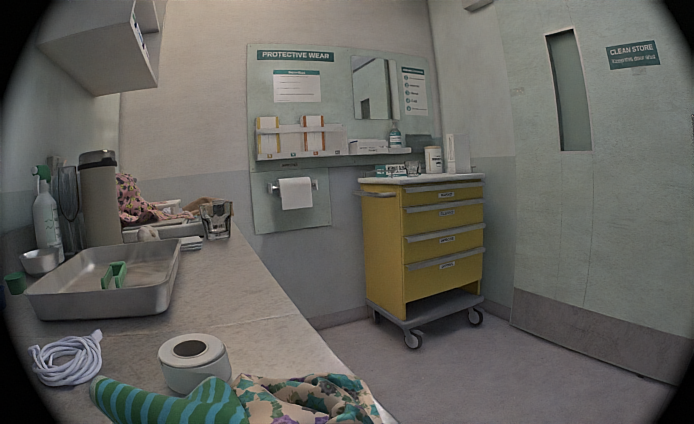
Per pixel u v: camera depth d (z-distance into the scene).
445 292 2.140
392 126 2.192
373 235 1.990
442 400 1.305
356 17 2.077
